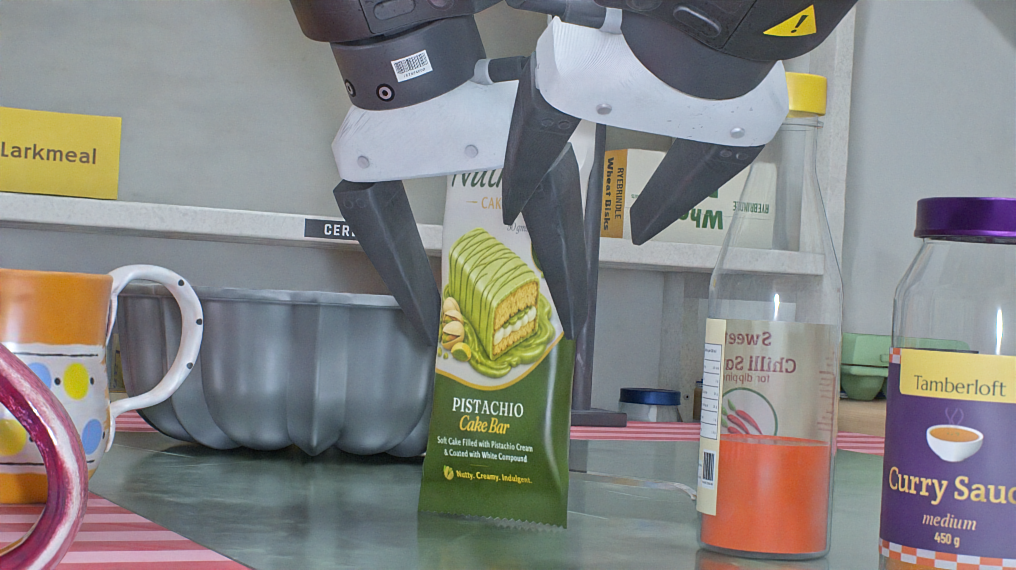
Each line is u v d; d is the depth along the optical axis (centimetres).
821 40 63.9
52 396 51.6
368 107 77.8
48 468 50.8
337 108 190.5
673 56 65.1
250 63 186.1
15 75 175.4
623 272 206.5
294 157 188.4
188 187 183.4
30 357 81.1
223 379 106.1
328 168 190.1
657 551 78.0
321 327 104.8
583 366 155.9
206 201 184.3
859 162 221.2
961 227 65.2
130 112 180.6
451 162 78.5
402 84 76.5
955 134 227.8
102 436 84.2
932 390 65.0
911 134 224.7
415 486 98.3
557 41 68.3
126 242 180.6
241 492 91.0
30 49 176.0
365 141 79.8
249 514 82.6
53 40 177.0
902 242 224.4
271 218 155.8
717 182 74.3
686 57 64.8
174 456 107.2
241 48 185.6
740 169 73.4
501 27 198.9
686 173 74.1
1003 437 63.7
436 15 74.0
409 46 75.8
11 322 80.8
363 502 89.7
